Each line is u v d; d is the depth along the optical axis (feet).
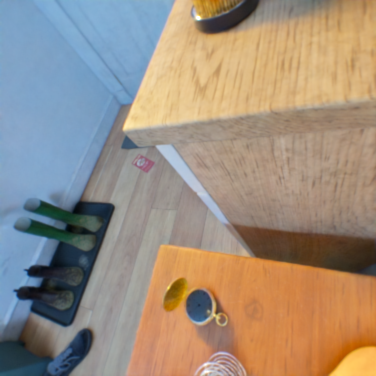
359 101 0.315
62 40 5.125
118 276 4.138
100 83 6.164
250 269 0.814
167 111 0.472
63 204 5.192
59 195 5.154
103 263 4.409
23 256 4.488
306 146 0.465
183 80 0.500
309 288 0.719
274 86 0.385
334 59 0.360
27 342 4.276
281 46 0.424
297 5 0.460
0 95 4.067
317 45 0.389
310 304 0.699
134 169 5.294
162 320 0.855
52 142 4.972
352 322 0.642
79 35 4.979
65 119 5.242
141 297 3.774
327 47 0.378
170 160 0.658
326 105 0.333
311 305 0.697
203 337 0.775
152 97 0.518
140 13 4.352
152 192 4.742
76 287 4.381
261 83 0.400
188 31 0.592
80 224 4.810
